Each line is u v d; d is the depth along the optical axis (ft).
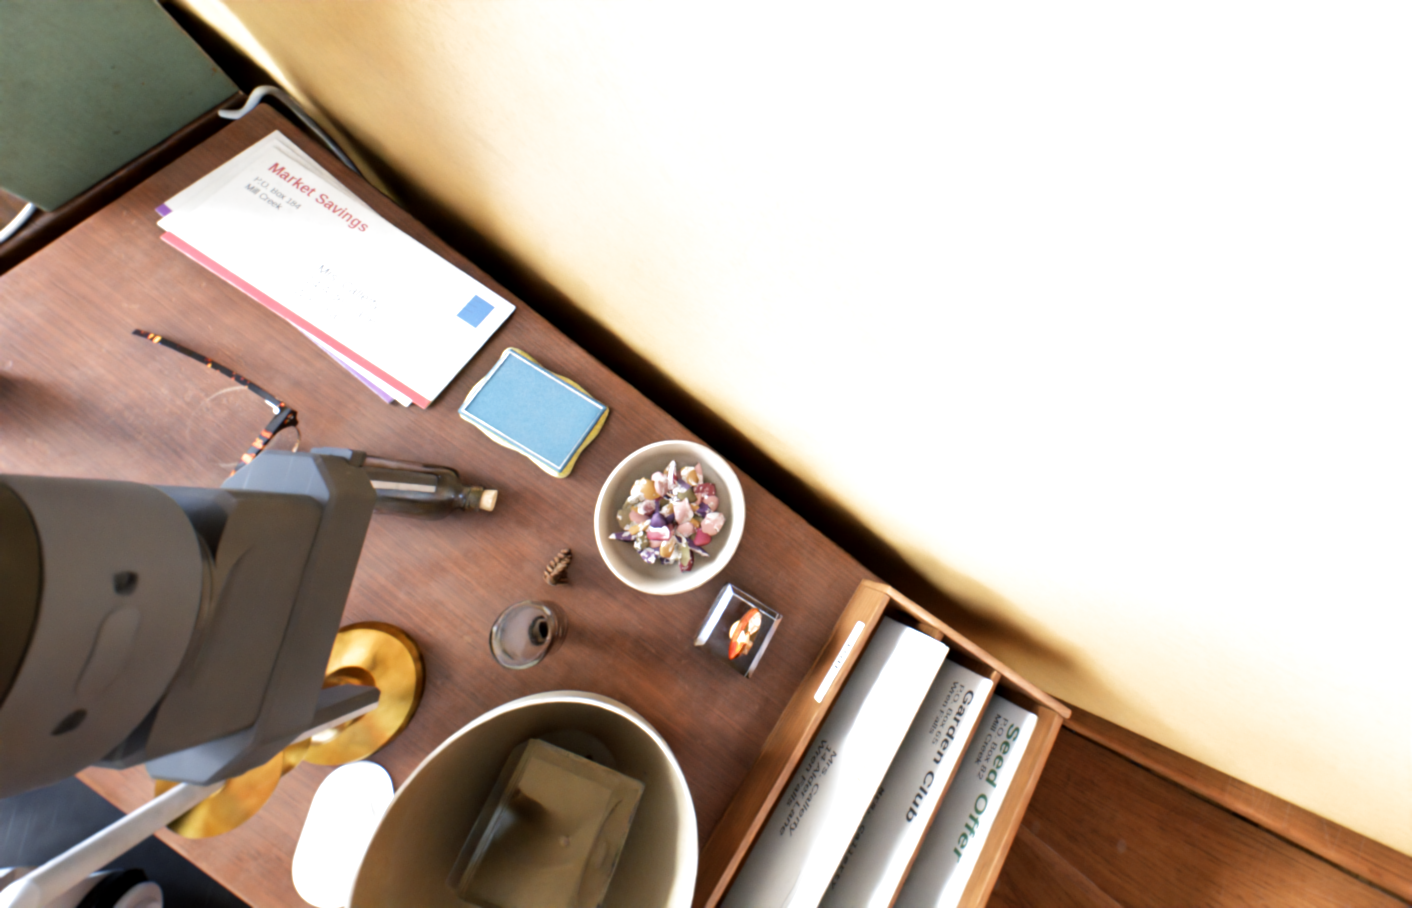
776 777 1.483
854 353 0.960
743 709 1.685
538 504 1.704
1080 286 0.549
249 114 1.809
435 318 1.748
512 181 1.338
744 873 1.518
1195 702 1.319
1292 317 0.444
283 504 0.814
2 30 1.397
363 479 0.943
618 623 1.670
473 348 1.750
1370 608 0.667
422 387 1.690
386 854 1.214
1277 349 0.474
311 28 1.346
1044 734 1.468
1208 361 0.527
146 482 1.506
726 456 2.580
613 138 0.878
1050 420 0.762
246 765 0.801
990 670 1.552
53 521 0.577
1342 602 0.690
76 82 1.575
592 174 1.032
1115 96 0.396
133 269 1.626
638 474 1.751
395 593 1.566
